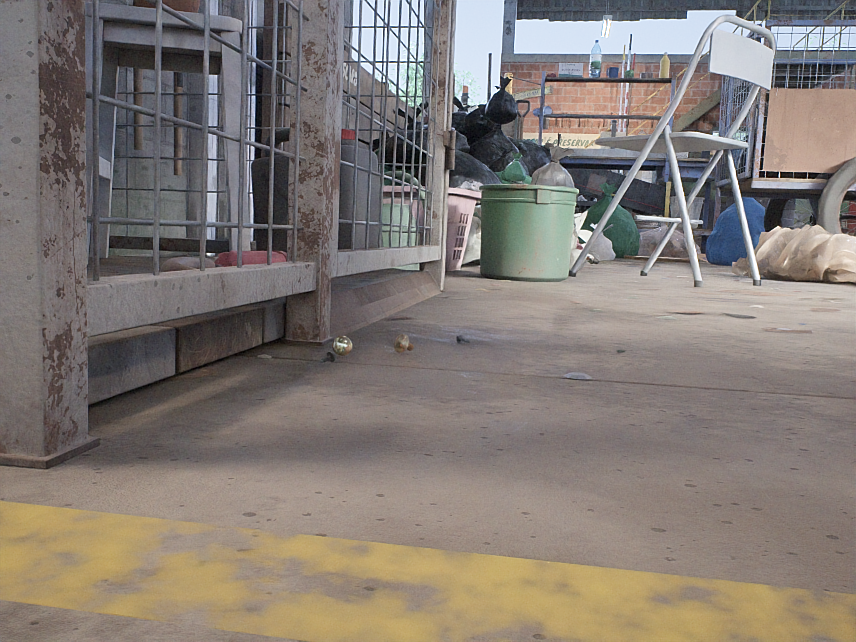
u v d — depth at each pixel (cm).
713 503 38.8
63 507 34.6
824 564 31.8
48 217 39.2
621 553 32.1
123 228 254.3
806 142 356.4
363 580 28.7
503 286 197.4
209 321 67.7
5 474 38.7
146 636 24.2
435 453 45.6
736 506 38.5
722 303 171.1
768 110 357.7
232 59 141.9
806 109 354.9
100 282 45.7
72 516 33.6
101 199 162.4
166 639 24.0
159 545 31.0
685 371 78.4
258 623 25.2
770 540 34.2
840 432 54.9
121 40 138.1
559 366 78.2
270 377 66.3
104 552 30.0
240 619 25.4
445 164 166.3
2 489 36.5
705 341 103.1
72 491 36.7
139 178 261.9
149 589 27.3
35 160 38.4
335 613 26.1
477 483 40.4
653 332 110.9
